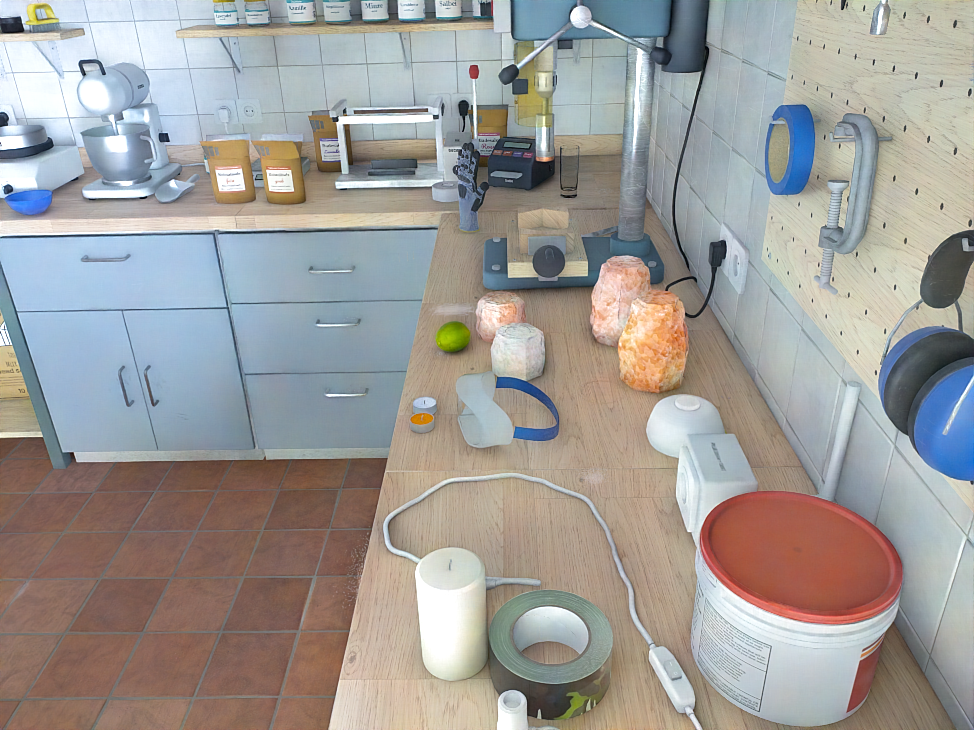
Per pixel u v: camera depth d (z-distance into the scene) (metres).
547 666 0.779
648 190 2.363
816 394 1.099
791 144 0.993
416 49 2.714
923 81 0.770
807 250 1.070
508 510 1.075
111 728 1.854
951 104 0.723
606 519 1.052
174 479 2.722
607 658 0.785
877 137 0.815
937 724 0.768
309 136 2.855
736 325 1.475
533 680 0.763
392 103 2.797
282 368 2.572
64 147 2.695
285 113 2.820
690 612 0.903
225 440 2.704
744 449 1.186
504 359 1.376
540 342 1.386
